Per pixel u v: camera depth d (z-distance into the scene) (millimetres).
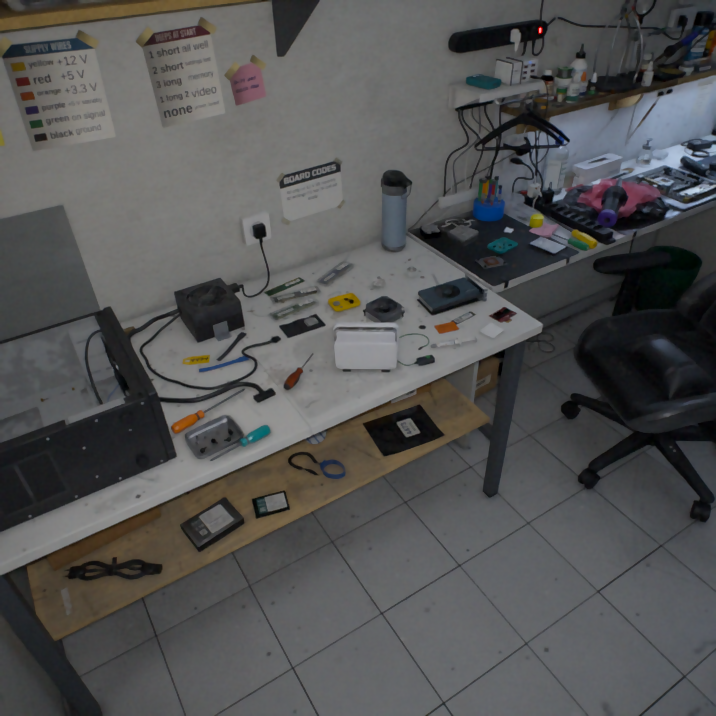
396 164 1957
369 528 2045
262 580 1902
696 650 1694
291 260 1936
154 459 1280
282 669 1684
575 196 2252
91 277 1617
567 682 1637
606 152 2490
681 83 2273
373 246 2045
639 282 2977
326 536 2024
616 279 3068
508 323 1673
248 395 1465
